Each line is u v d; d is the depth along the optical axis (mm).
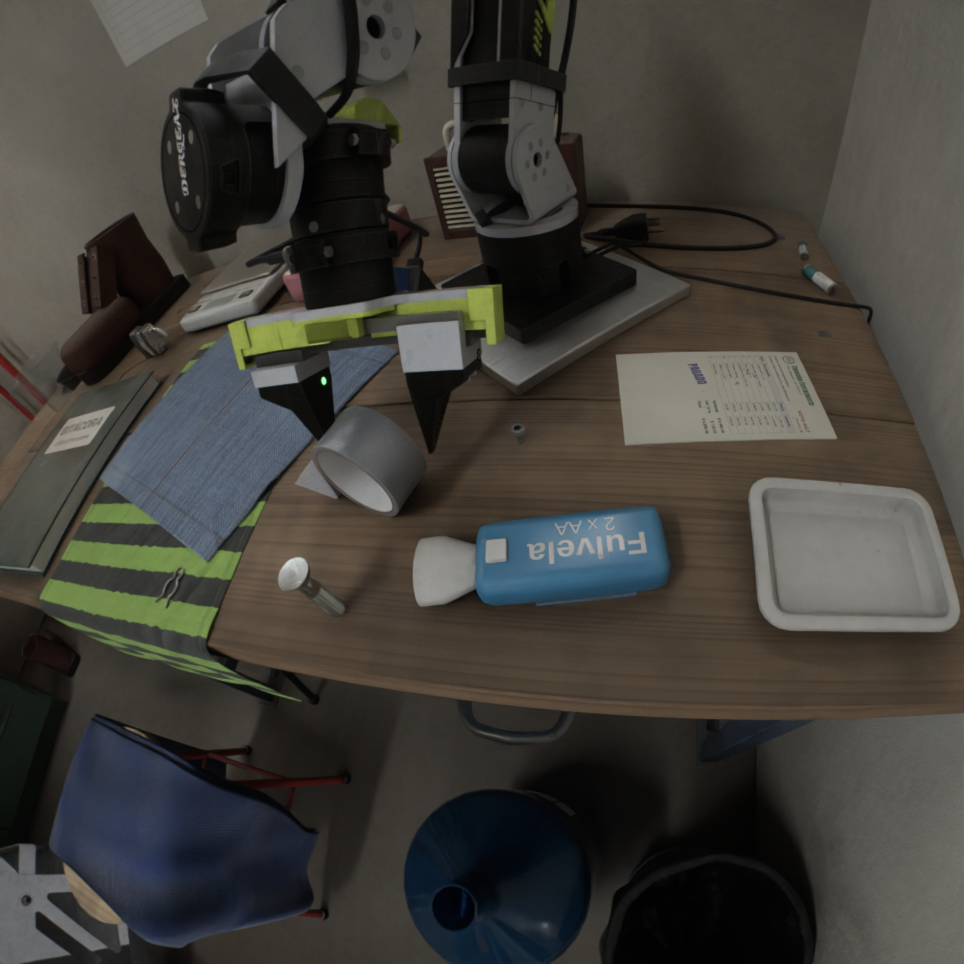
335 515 307
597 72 424
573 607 263
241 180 132
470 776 892
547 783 881
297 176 152
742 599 260
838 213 507
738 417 329
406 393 367
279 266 501
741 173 526
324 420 277
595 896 765
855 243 472
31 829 748
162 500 328
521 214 325
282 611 270
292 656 254
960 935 230
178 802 453
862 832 416
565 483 307
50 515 314
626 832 825
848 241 490
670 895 715
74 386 608
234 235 156
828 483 273
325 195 176
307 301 212
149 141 419
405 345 233
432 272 483
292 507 314
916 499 264
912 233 346
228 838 520
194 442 363
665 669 243
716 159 513
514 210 332
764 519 263
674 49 390
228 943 680
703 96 439
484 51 220
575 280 387
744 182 537
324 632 262
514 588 244
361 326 222
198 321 474
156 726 937
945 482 339
